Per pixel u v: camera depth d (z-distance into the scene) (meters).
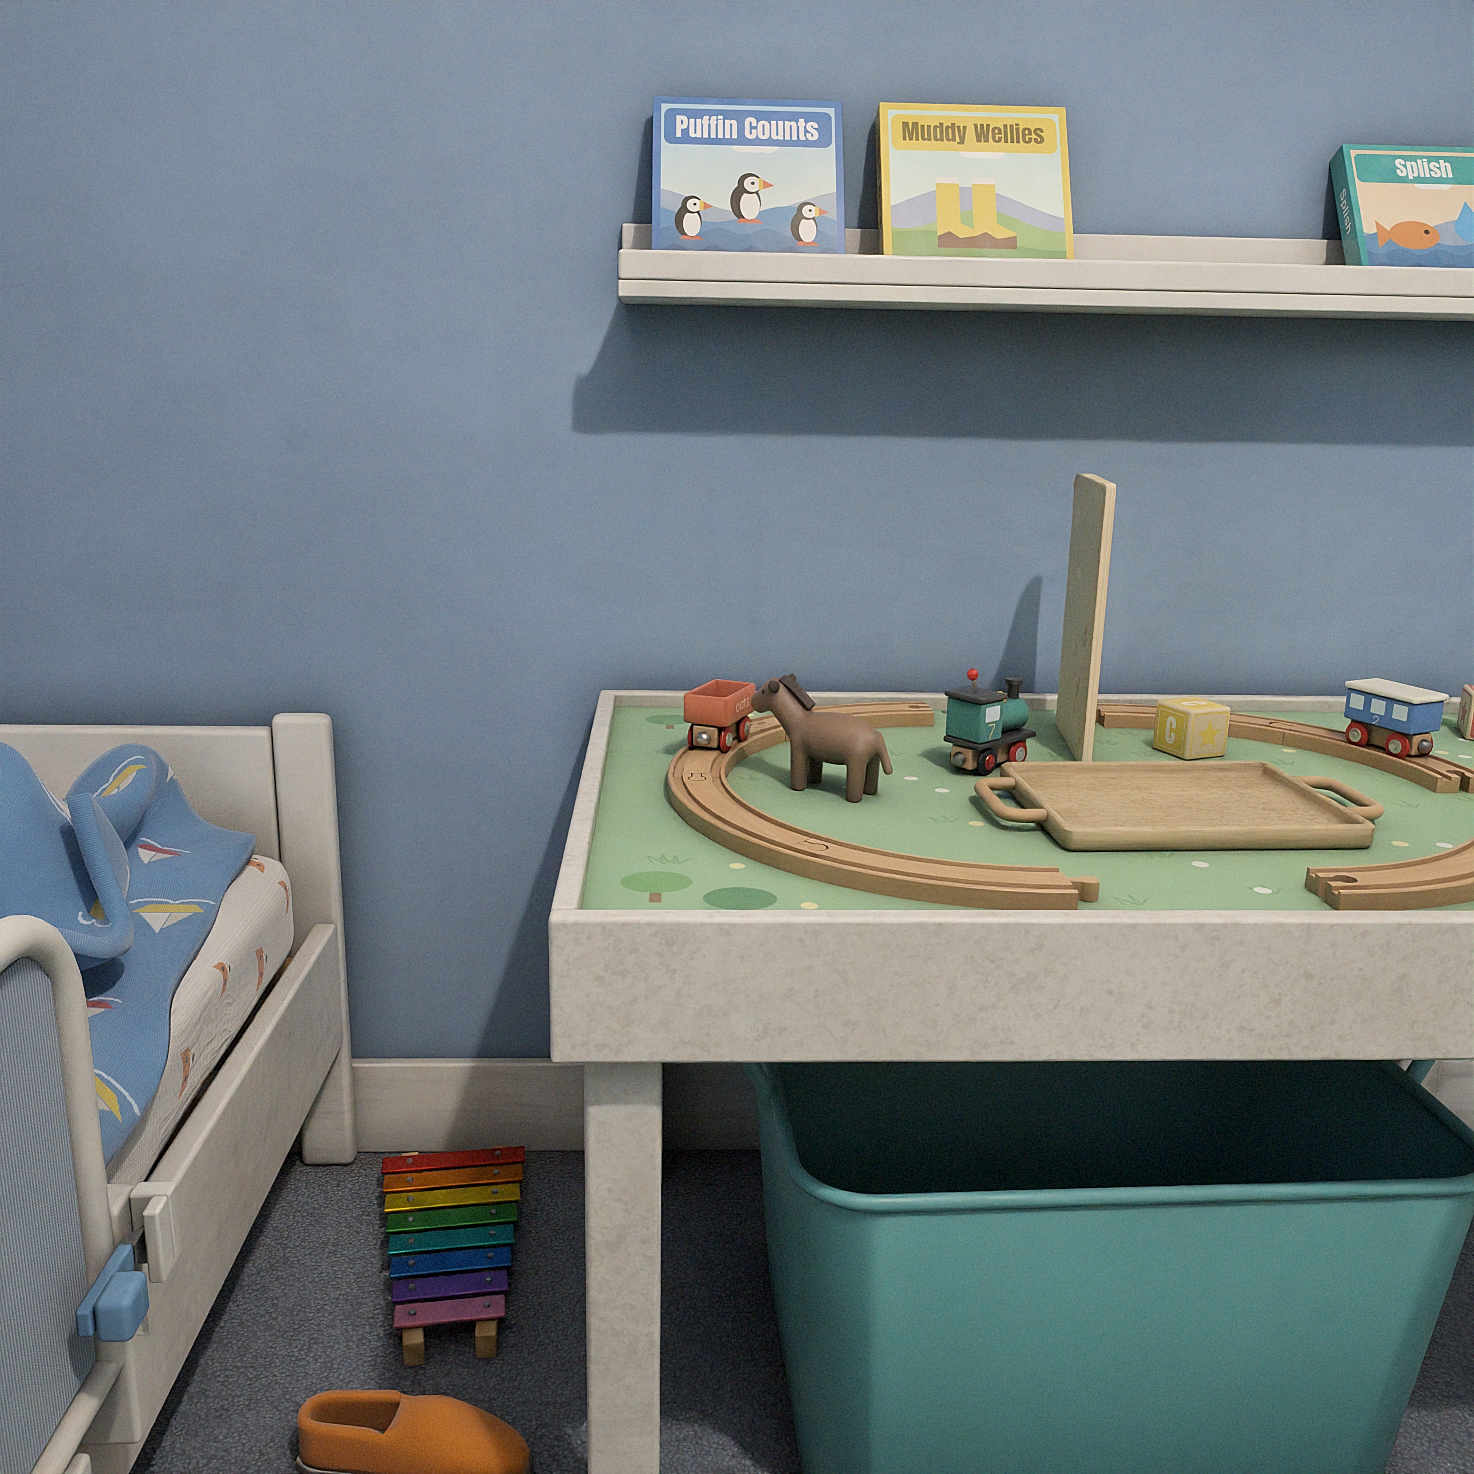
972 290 1.019
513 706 1.189
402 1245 1.102
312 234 1.083
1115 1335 0.809
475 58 1.055
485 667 1.179
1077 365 1.133
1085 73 1.075
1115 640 1.196
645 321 1.110
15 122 1.053
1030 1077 1.143
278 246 1.084
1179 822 0.855
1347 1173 0.970
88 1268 0.620
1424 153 1.080
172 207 1.074
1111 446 1.152
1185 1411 0.834
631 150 1.076
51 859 0.872
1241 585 1.188
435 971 1.250
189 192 1.071
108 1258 0.625
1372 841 0.828
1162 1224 0.784
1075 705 1.029
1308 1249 0.798
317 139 1.065
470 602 1.164
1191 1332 0.813
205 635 1.162
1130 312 1.099
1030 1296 0.795
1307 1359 0.827
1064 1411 0.827
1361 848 0.831
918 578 1.174
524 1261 1.127
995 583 1.178
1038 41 1.068
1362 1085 0.960
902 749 1.039
